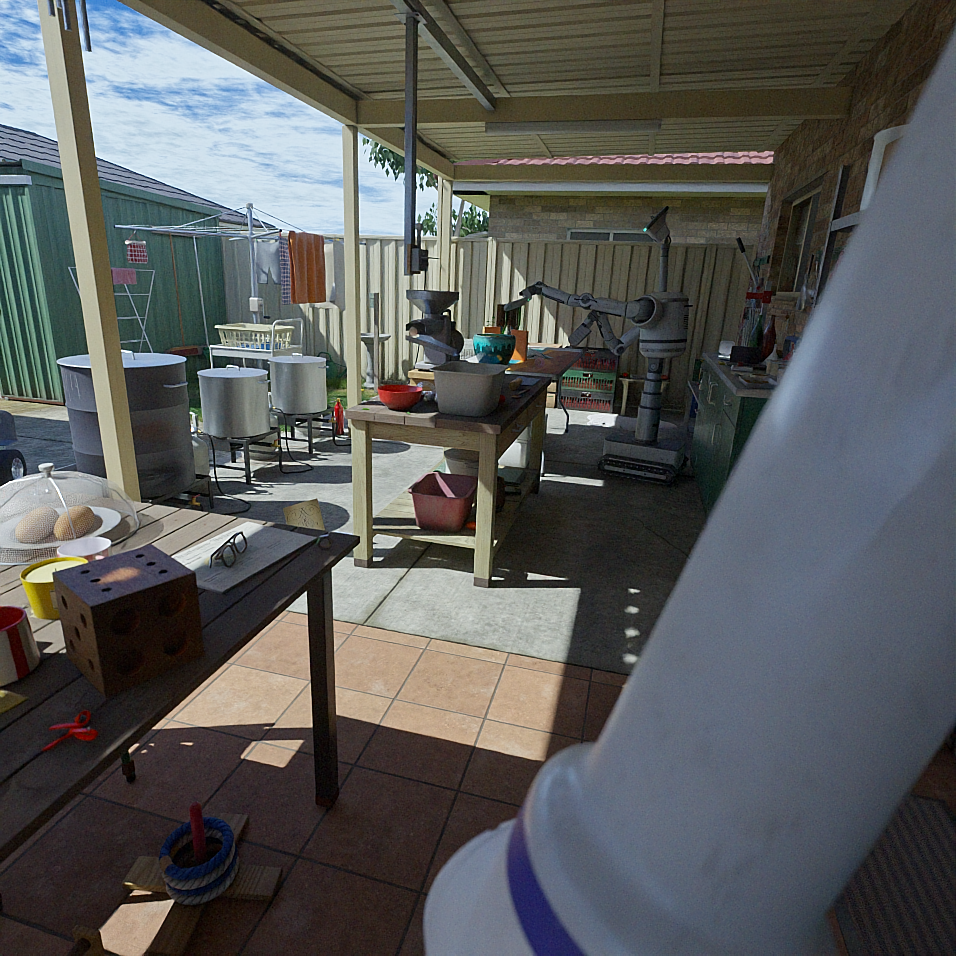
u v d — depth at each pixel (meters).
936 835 1.585
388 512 3.168
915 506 0.209
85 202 2.468
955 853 1.535
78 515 1.361
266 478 4.147
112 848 1.467
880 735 0.224
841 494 0.222
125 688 0.881
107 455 2.805
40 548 1.310
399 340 7.752
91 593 0.850
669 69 3.912
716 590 0.256
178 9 2.802
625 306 4.134
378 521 3.046
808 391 0.240
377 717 1.941
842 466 0.222
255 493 3.858
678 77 4.055
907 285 0.214
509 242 7.050
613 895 0.261
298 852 1.477
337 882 1.408
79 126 2.403
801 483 0.233
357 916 1.335
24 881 1.380
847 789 0.230
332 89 4.163
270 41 3.595
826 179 4.109
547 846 0.286
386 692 2.060
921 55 2.780
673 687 0.265
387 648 2.305
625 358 7.098
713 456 3.456
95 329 2.624
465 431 2.630
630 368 7.102
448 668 2.201
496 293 7.273
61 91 2.352
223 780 1.676
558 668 2.228
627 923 0.253
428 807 1.618
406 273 3.147
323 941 1.282
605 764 0.294
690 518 3.749
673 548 3.304
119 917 1.312
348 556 3.046
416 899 1.378
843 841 0.238
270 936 1.287
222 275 8.023
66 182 2.458
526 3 3.041
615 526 3.573
